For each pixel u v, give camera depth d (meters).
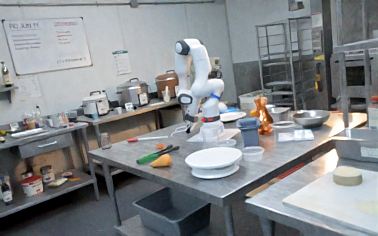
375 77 3.404
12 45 3.670
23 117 3.784
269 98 4.970
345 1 4.204
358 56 3.482
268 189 1.203
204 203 2.346
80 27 4.137
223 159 1.502
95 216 3.252
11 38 3.661
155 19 4.848
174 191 2.602
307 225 0.956
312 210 0.987
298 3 3.583
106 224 3.047
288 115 2.324
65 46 4.031
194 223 2.180
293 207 1.040
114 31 4.442
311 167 1.348
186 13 5.207
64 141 3.341
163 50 4.966
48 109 3.952
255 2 5.252
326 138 1.828
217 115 2.200
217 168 1.477
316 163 1.383
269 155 1.689
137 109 3.953
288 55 5.012
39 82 3.870
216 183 1.431
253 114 2.626
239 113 2.812
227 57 5.851
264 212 1.079
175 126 2.790
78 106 4.180
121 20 4.500
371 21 4.030
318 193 1.088
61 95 4.040
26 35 3.753
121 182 4.095
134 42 4.644
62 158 4.087
